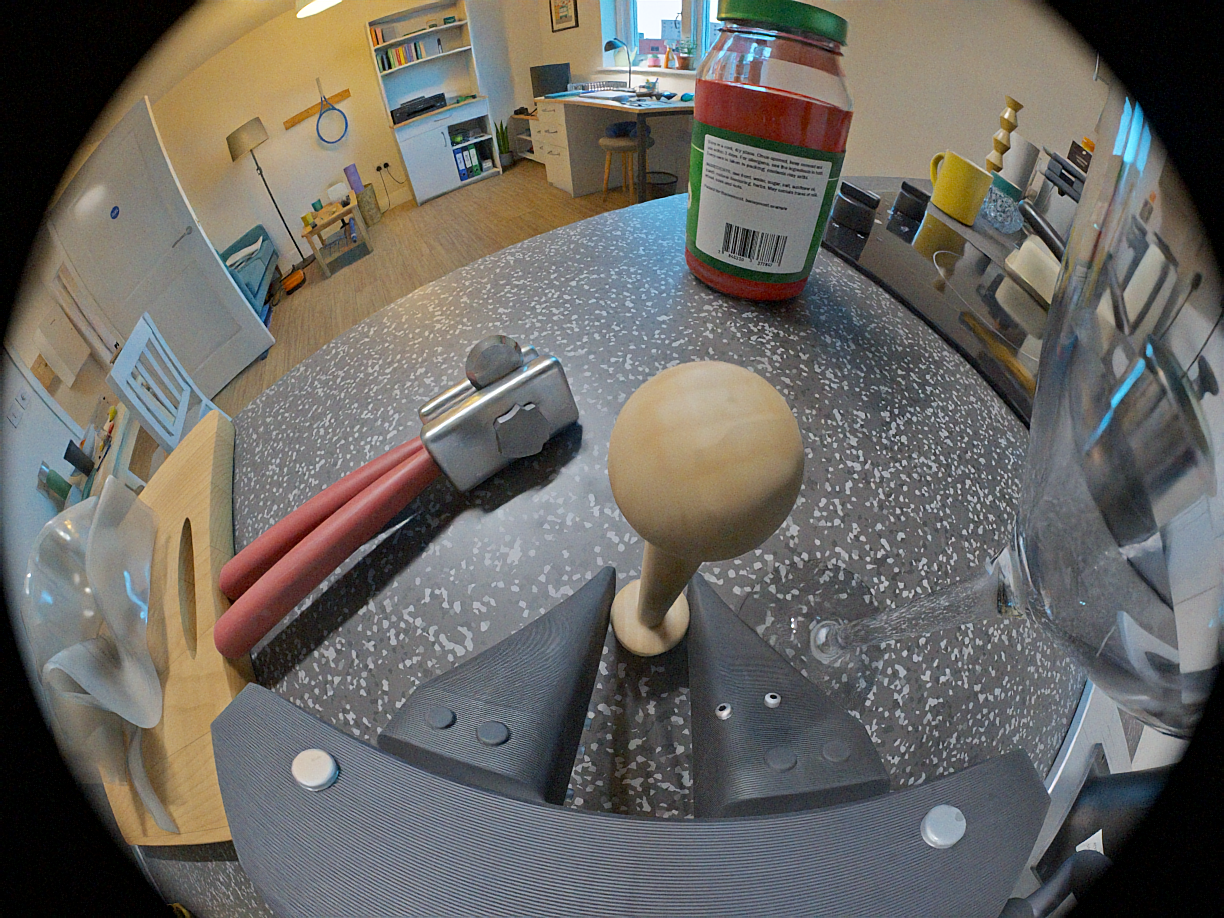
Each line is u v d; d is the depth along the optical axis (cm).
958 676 9.4
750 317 18.5
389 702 10.1
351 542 11.1
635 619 9.2
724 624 7.8
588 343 17.7
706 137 12.6
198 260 94.5
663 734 9.8
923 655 10.1
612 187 228.5
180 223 70.8
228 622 8.4
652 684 10.6
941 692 9.3
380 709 9.9
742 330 17.9
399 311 20.3
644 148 145.5
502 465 13.8
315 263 221.2
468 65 179.8
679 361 16.9
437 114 189.0
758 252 16.0
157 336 56.2
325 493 12.1
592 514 13.5
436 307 20.1
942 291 20.2
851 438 14.7
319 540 10.5
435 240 204.3
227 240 163.6
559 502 13.8
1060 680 7.7
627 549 12.8
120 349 80.5
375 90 158.8
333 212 170.6
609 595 9.8
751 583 12.1
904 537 12.4
